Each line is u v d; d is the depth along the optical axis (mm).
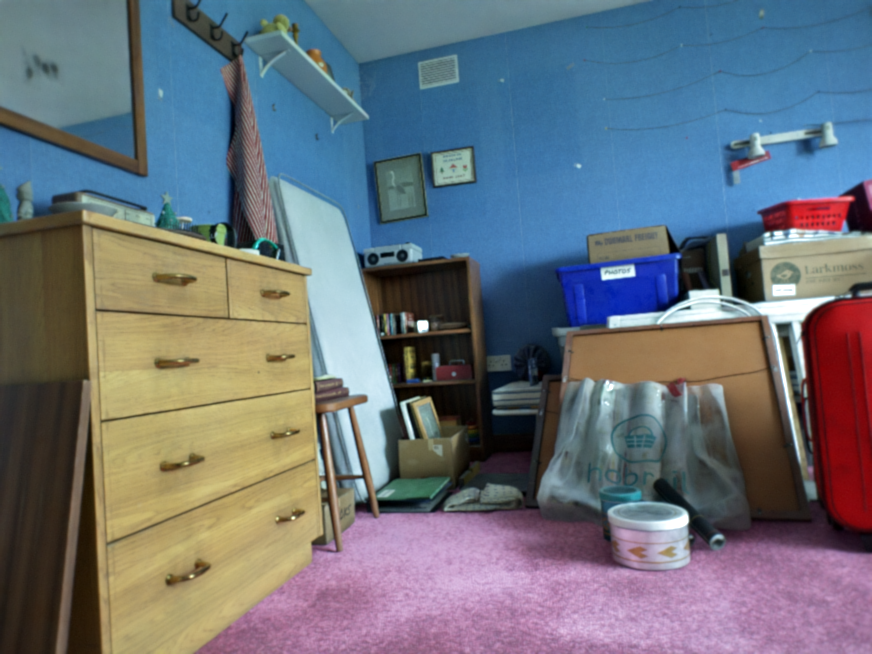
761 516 1820
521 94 3455
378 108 3689
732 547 1627
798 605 1263
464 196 3528
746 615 1236
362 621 1341
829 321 1525
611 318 2671
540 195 3409
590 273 2887
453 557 1715
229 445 1369
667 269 2796
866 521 1493
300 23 2979
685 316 2538
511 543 1798
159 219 1489
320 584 1580
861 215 2614
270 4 2697
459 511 2208
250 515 1425
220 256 1405
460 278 3491
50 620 918
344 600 1466
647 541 1507
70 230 1032
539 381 3035
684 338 2427
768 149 3102
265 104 2578
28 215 1141
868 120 2985
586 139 3350
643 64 3279
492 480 2526
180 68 2042
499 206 3471
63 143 1529
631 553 1529
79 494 966
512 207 3450
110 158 1677
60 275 1035
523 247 3427
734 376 2218
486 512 2164
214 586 1277
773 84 3104
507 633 1234
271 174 2577
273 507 1525
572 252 3353
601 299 2882
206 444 1291
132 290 1122
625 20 3311
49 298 1040
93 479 1004
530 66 3445
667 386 2193
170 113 1973
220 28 2264
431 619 1321
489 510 2189
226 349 1389
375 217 3675
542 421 2399
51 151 1517
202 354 1304
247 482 1425
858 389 1488
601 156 3325
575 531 1870
